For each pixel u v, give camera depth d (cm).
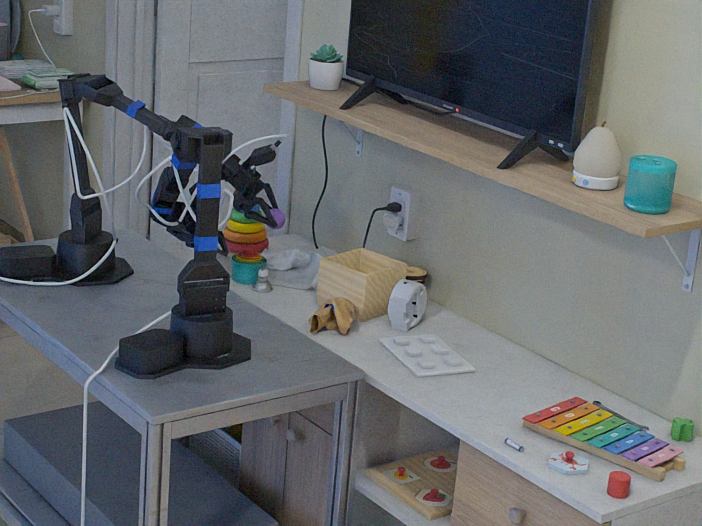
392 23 310.8
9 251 320.2
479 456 264.9
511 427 269.6
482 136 301.9
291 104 367.6
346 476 291.0
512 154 277.9
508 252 310.5
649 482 252.4
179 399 265.7
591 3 263.6
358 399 286.4
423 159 329.6
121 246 346.3
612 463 258.4
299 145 369.2
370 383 287.8
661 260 275.8
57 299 309.4
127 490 311.1
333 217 361.3
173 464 324.3
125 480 315.4
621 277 284.8
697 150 265.3
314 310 320.2
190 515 302.9
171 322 284.7
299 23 360.2
